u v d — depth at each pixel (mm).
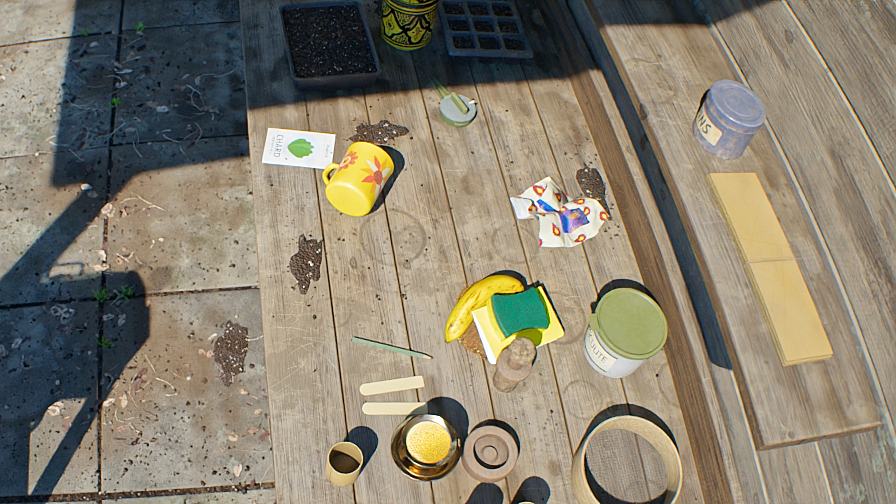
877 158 727
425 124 1477
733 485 1057
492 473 1138
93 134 2502
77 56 2676
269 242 1348
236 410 2068
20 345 2149
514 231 1366
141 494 1969
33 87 2607
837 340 797
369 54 1506
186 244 2303
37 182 2411
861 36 712
